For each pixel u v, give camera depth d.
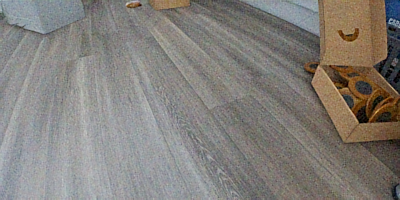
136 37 1.116
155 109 0.664
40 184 0.440
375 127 0.501
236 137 0.574
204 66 0.869
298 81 0.787
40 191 0.426
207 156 0.525
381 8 0.625
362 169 0.473
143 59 0.919
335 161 0.499
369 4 0.684
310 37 1.138
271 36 1.128
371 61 0.695
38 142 0.542
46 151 0.519
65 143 0.545
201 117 0.636
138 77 0.807
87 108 0.664
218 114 0.646
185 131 0.592
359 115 0.563
